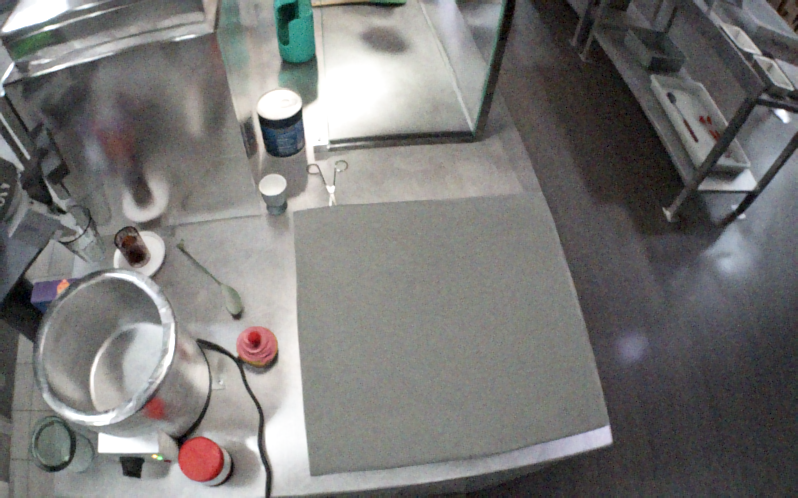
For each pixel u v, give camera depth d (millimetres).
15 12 537
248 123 829
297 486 711
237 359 797
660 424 1580
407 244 872
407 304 822
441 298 825
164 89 633
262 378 788
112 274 650
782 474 1401
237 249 896
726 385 1618
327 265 851
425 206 899
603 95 2367
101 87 607
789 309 1746
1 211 559
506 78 2408
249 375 791
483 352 780
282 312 838
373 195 938
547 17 2716
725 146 1518
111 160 742
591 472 1528
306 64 1124
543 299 812
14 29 504
